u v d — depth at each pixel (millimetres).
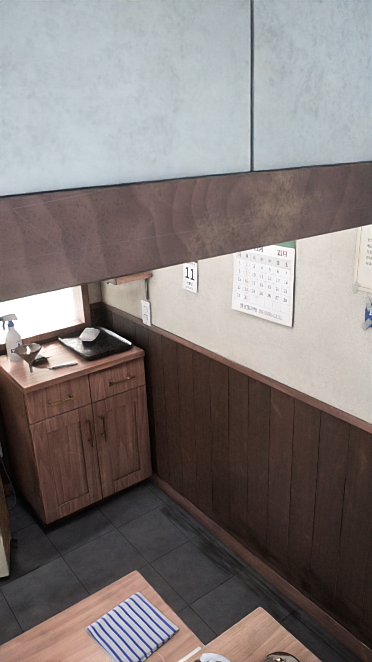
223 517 2449
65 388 2419
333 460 1790
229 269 1988
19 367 2483
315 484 1890
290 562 2119
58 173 238
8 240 226
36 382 2324
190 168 282
